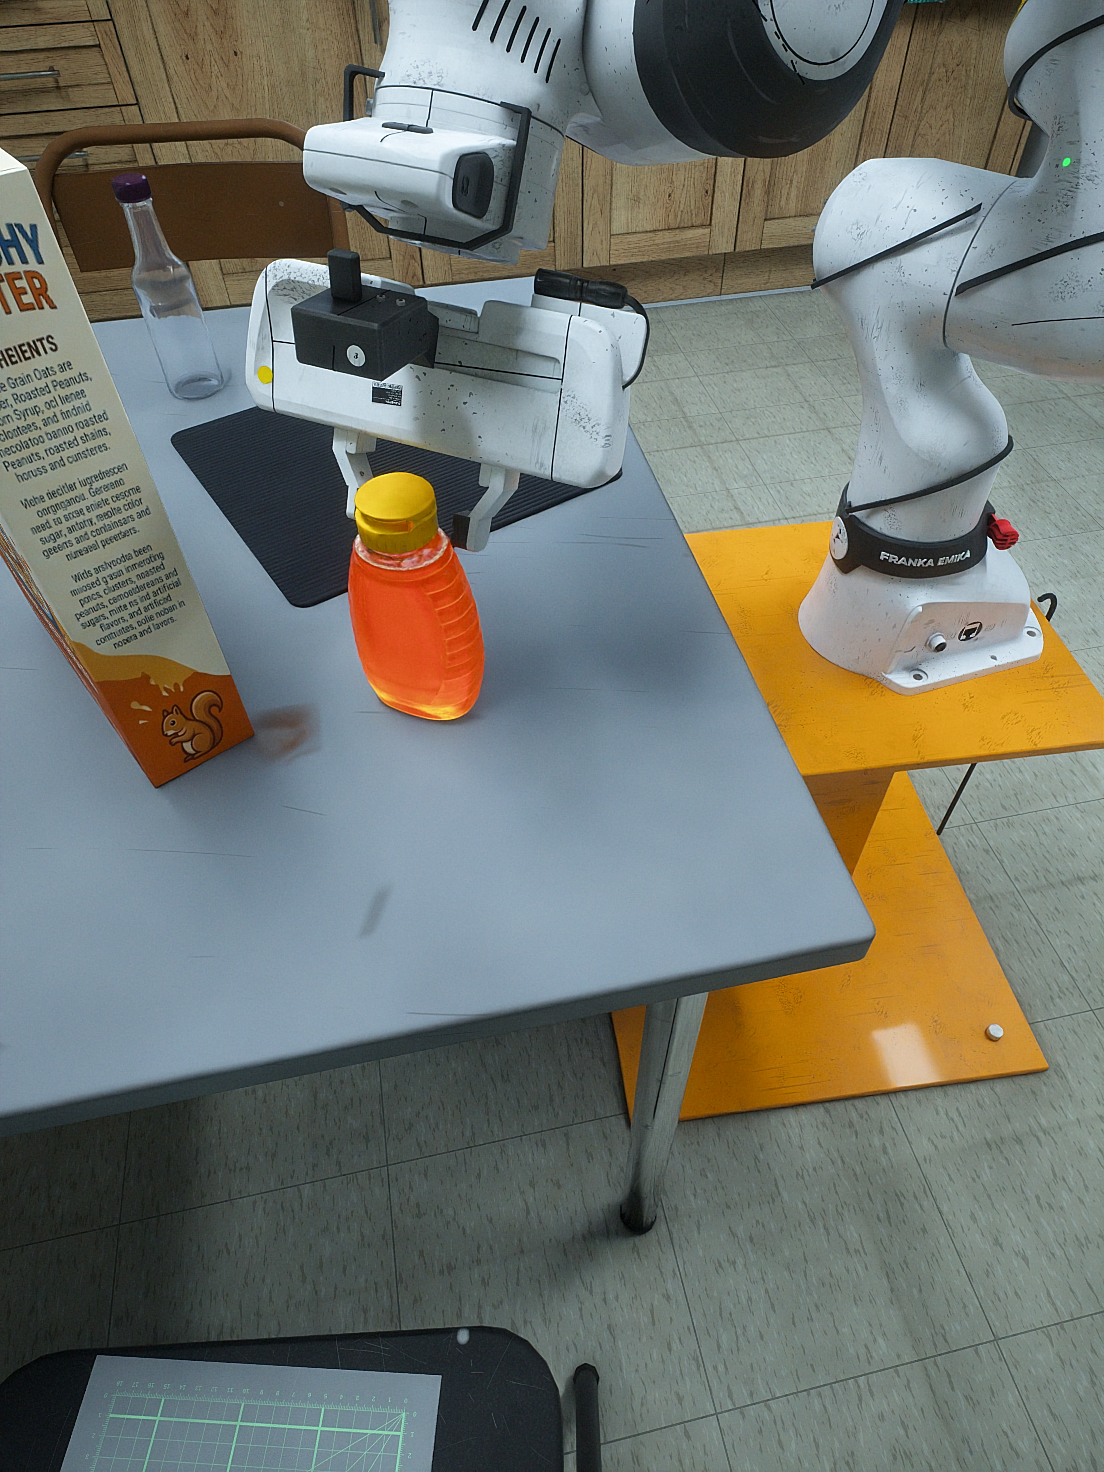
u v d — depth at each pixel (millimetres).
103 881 486
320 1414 563
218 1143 1107
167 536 439
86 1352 589
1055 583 1758
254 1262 1023
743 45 341
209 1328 982
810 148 2286
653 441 2110
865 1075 1135
